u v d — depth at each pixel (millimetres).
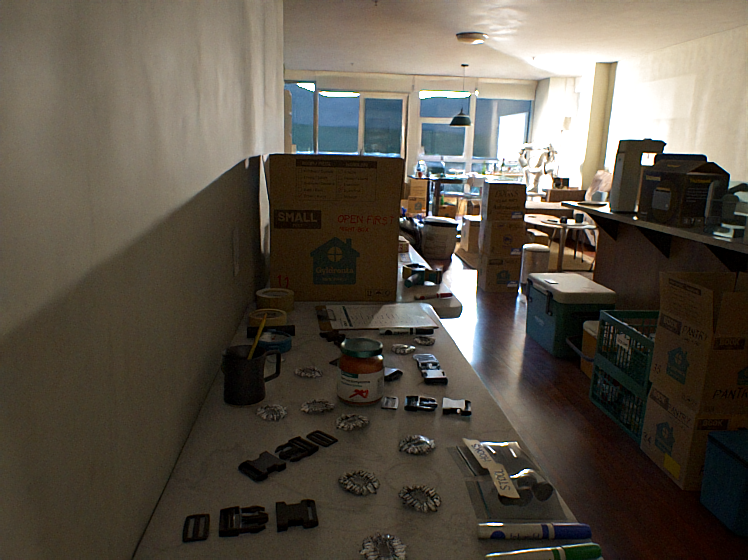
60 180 462
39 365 431
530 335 3870
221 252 1223
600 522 1968
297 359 1259
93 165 529
